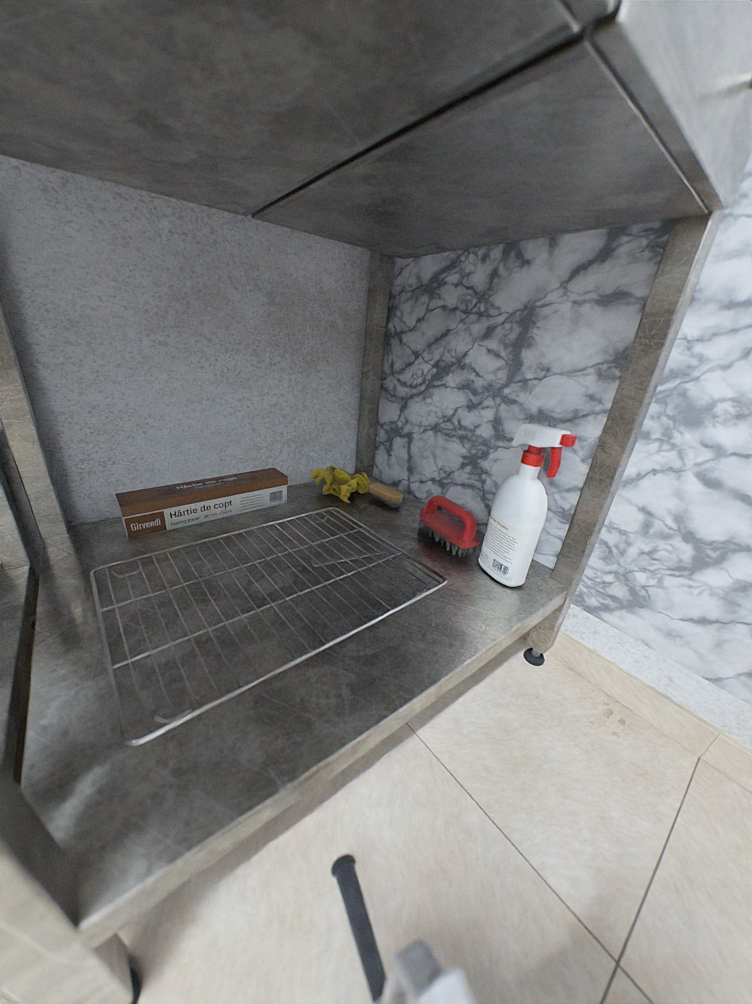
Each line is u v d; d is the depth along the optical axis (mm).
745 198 401
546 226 480
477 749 545
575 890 399
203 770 313
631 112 244
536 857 426
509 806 476
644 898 396
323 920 364
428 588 586
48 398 610
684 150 281
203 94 266
